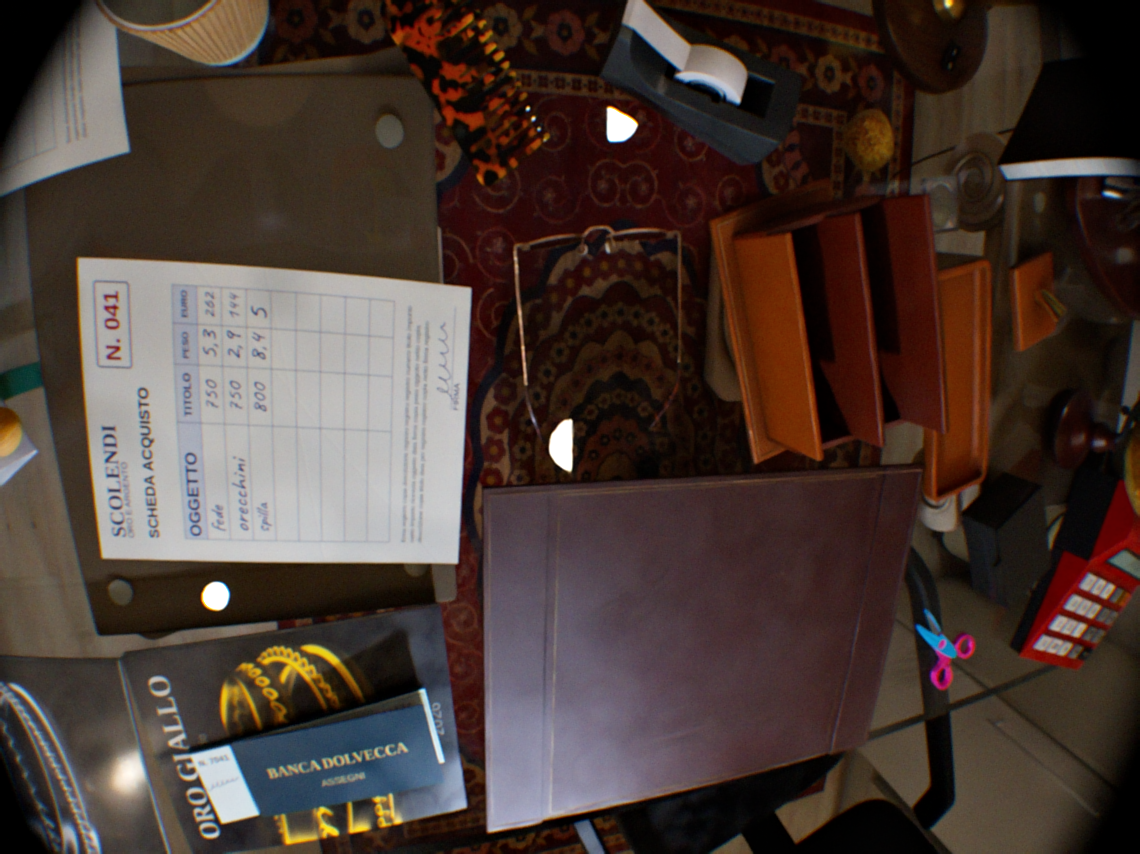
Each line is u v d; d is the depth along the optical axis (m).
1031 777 1.138
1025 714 1.158
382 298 0.423
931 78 0.474
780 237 0.411
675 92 0.406
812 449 0.464
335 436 0.438
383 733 0.480
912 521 0.612
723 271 0.481
